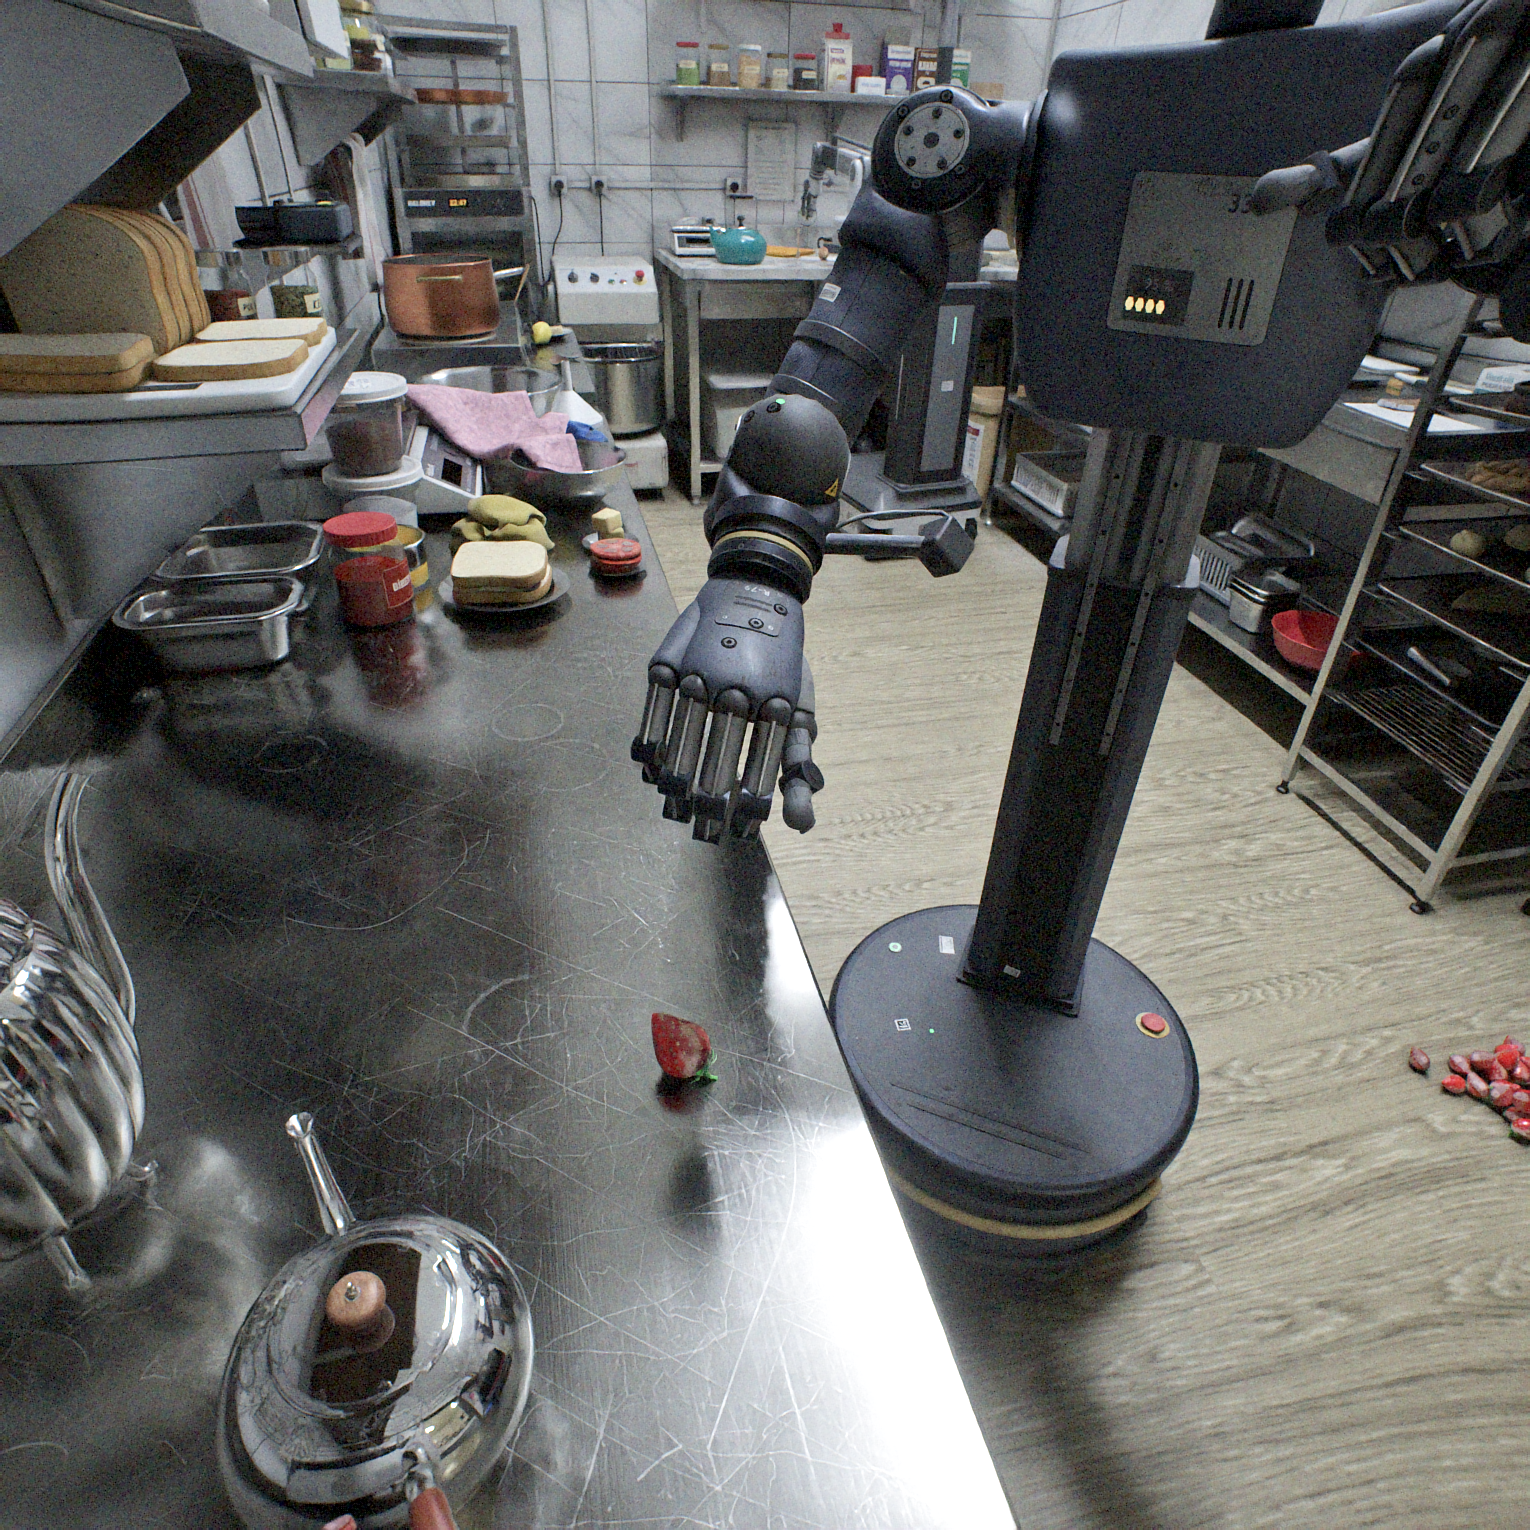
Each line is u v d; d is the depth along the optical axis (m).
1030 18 4.013
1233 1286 1.315
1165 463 0.972
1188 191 0.699
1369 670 2.481
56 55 0.650
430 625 1.037
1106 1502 1.097
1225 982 1.808
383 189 3.331
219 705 0.884
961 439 3.414
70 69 0.653
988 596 3.327
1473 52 0.350
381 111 2.461
